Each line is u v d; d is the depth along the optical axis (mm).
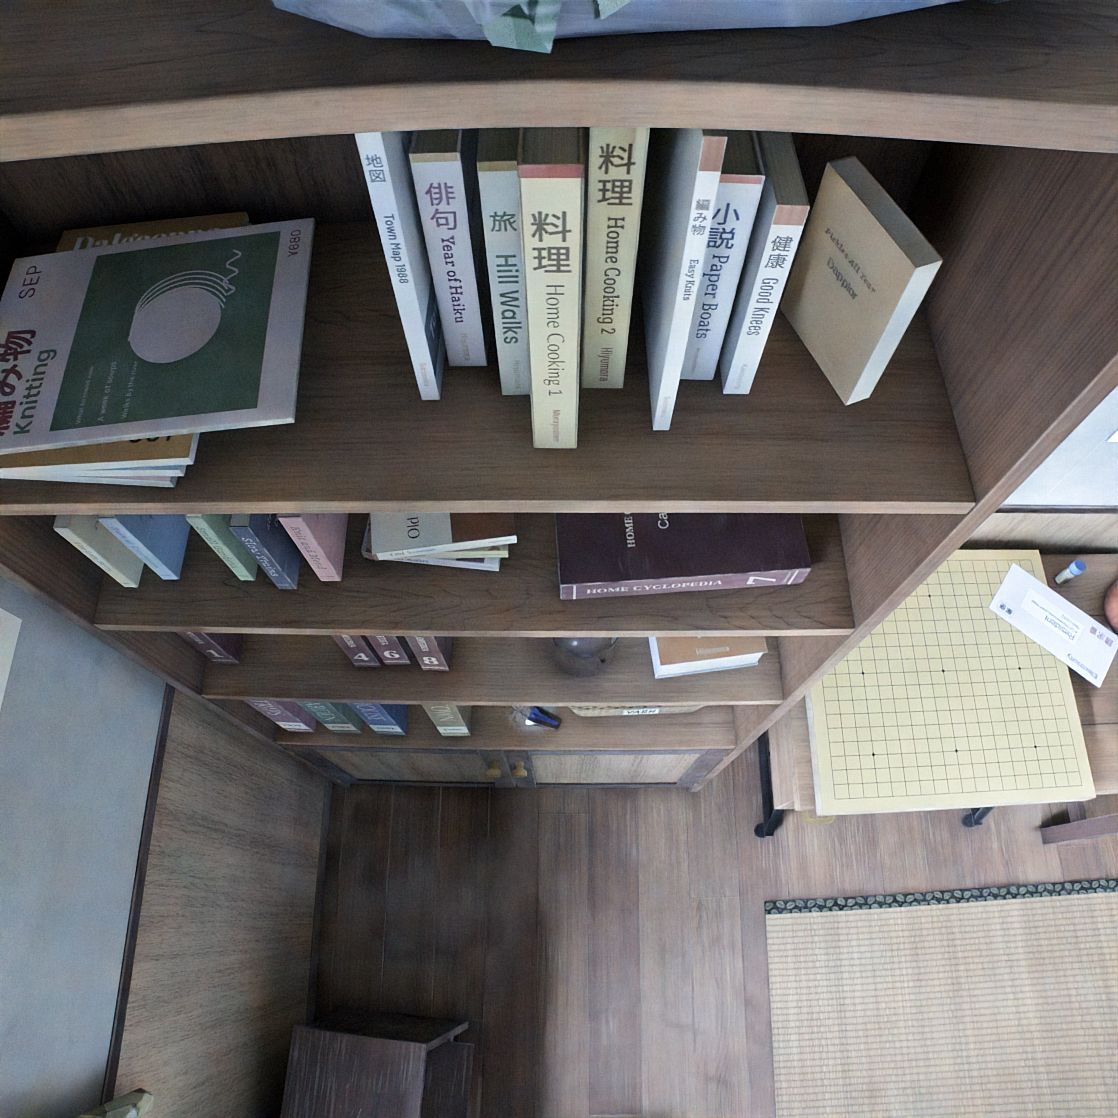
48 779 805
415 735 1399
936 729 1156
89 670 895
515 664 1112
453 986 1703
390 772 1696
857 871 1792
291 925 1566
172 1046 1034
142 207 665
